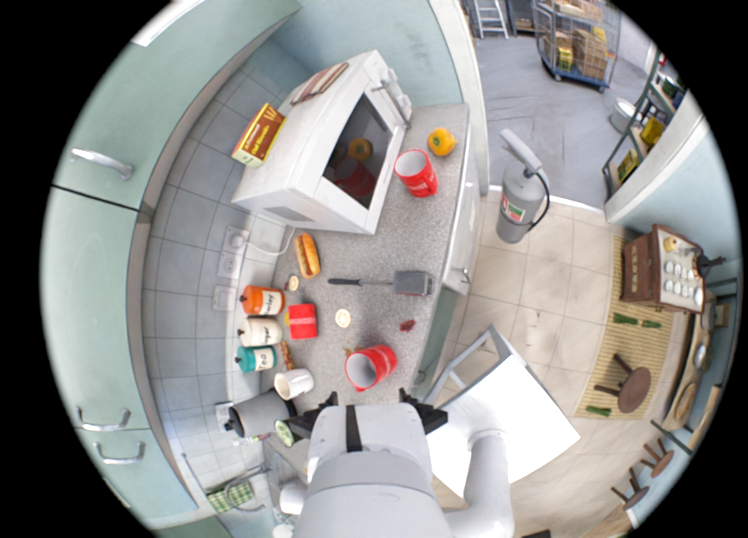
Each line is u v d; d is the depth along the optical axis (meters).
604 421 0.595
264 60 0.329
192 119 0.201
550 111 1.021
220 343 0.514
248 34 0.107
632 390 0.398
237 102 0.348
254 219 0.572
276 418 0.488
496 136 1.251
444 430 0.413
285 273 0.656
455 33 0.268
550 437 0.286
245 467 0.534
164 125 0.098
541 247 1.055
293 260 0.644
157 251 0.290
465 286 1.035
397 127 0.464
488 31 1.336
